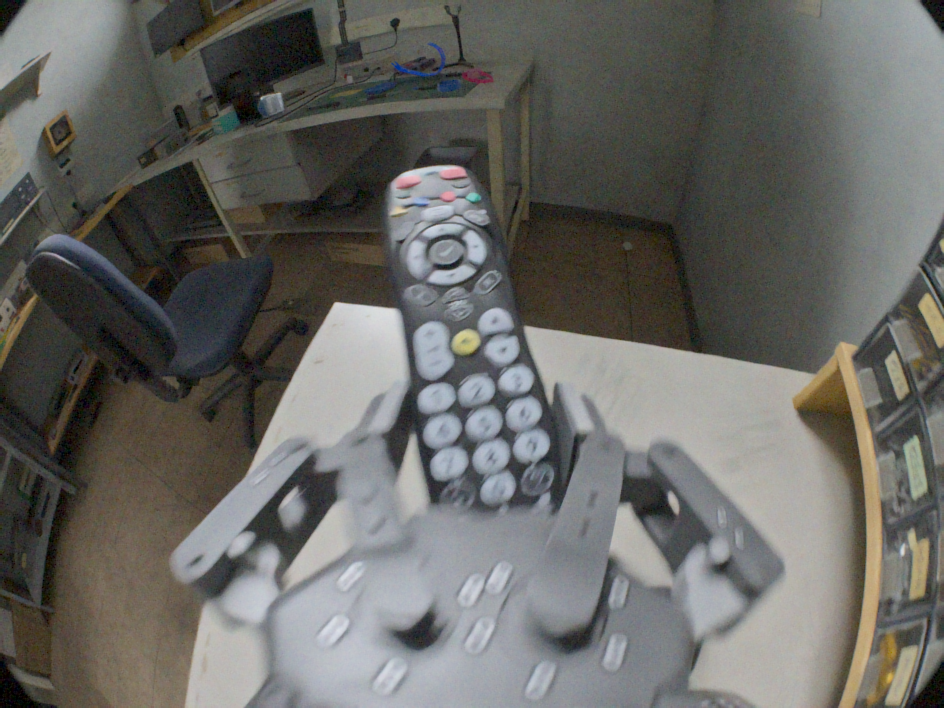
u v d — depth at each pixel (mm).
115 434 1093
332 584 55
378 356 310
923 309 77
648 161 1304
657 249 1499
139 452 1041
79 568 634
